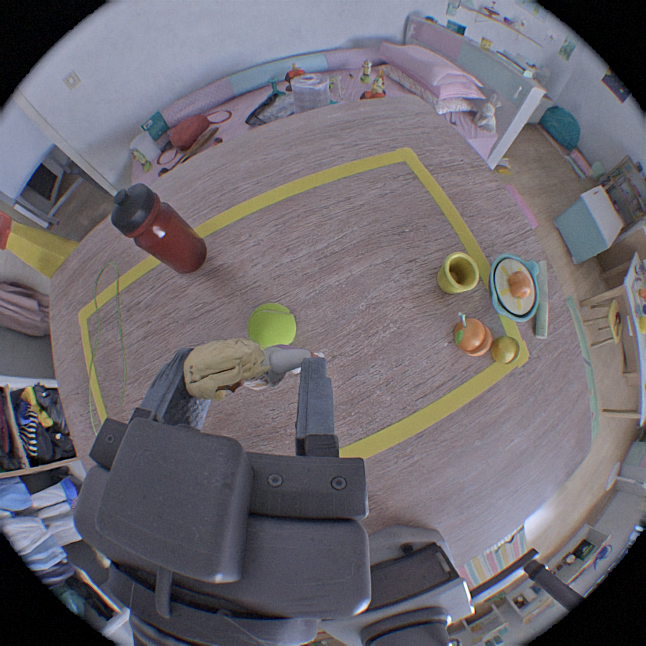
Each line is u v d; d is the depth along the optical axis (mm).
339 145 446
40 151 710
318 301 393
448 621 108
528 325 371
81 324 409
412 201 417
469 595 138
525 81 450
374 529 326
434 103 831
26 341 792
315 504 57
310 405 94
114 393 381
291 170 438
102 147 811
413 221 410
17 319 651
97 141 746
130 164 1082
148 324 400
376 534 315
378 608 161
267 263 407
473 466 336
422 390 364
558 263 1304
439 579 174
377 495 339
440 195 418
